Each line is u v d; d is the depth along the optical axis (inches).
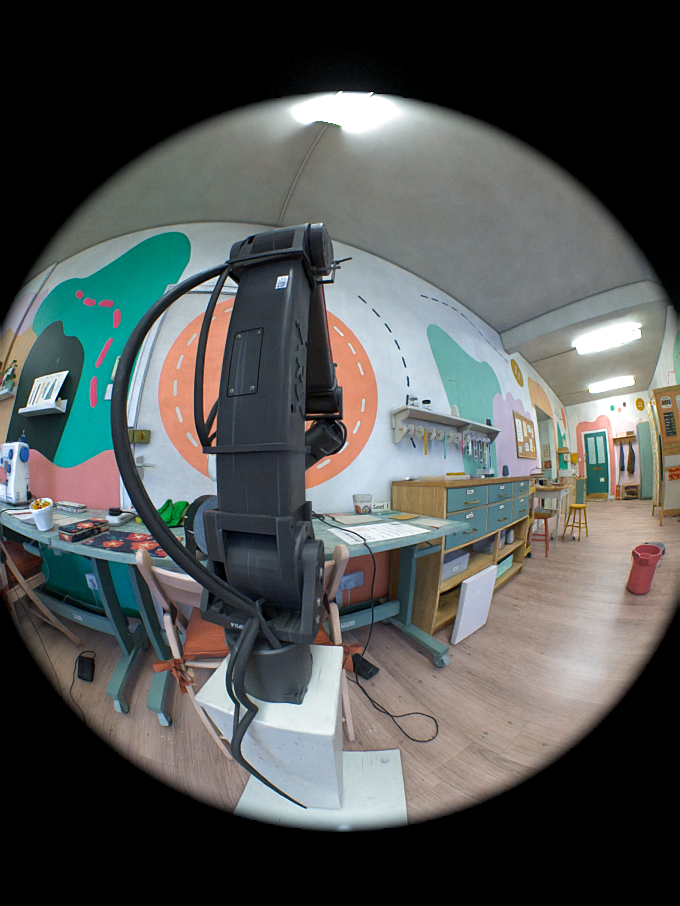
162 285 31.93
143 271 28.37
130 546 14.26
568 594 33.67
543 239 27.47
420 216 39.78
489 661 24.83
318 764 2.45
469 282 66.48
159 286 31.58
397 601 40.04
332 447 15.14
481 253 48.73
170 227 29.03
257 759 2.50
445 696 19.82
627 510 71.07
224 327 39.81
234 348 4.92
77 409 23.64
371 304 56.97
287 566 4.58
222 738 8.42
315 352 11.21
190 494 35.99
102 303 23.60
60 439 20.96
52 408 17.17
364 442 52.09
